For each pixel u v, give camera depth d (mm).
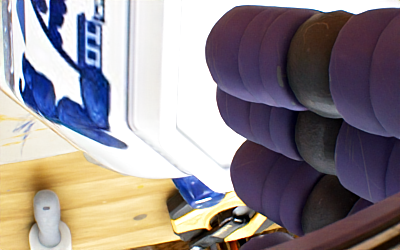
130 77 307
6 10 373
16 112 694
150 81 303
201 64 304
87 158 752
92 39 313
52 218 833
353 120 78
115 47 306
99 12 305
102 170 849
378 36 74
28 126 721
